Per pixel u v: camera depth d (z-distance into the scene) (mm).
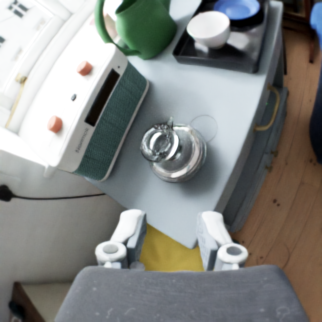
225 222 678
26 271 512
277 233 869
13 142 502
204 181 344
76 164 359
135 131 444
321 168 835
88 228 695
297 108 980
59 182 543
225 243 83
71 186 582
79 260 708
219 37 346
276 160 979
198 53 420
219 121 361
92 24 489
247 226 959
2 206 412
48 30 615
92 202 672
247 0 384
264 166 688
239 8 399
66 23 639
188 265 570
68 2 592
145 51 467
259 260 869
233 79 370
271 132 686
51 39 644
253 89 345
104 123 387
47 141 363
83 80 363
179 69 439
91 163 388
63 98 380
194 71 418
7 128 624
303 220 818
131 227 96
